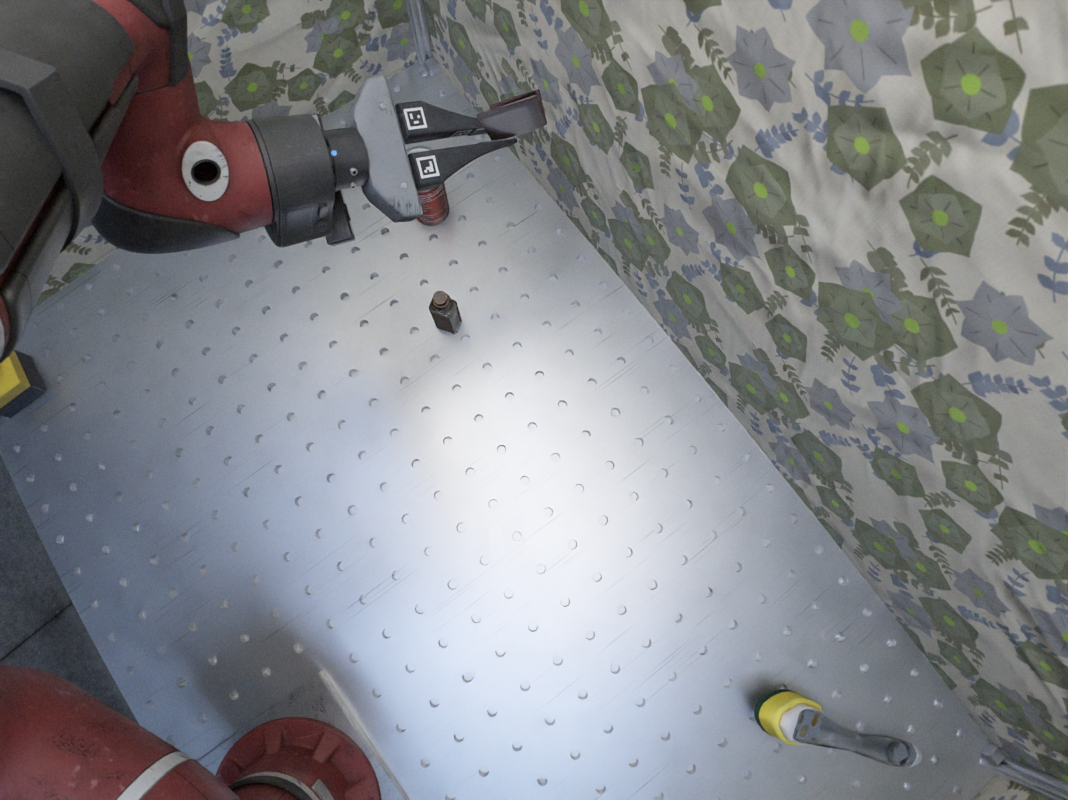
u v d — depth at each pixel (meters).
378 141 0.500
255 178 0.433
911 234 0.384
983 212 0.329
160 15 0.314
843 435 0.607
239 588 0.745
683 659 0.738
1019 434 0.402
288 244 0.502
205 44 0.684
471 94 0.890
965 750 0.715
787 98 0.403
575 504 0.781
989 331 0.375
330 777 0.651
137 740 0.404
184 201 0.407
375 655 0.731
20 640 1.414
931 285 0.395
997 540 0.489
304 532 0.764
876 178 0.381
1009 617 0.534
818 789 0.703
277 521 0.766
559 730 0.716
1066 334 0.326
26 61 0.199
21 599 1.438
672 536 0.774
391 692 0.722
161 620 0.733
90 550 0.750
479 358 0.823
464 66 0.845
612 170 0.678
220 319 0.829
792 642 0.745
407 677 0.726
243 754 0.677
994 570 0.515
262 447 0.788
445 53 0.873
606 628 0.745
